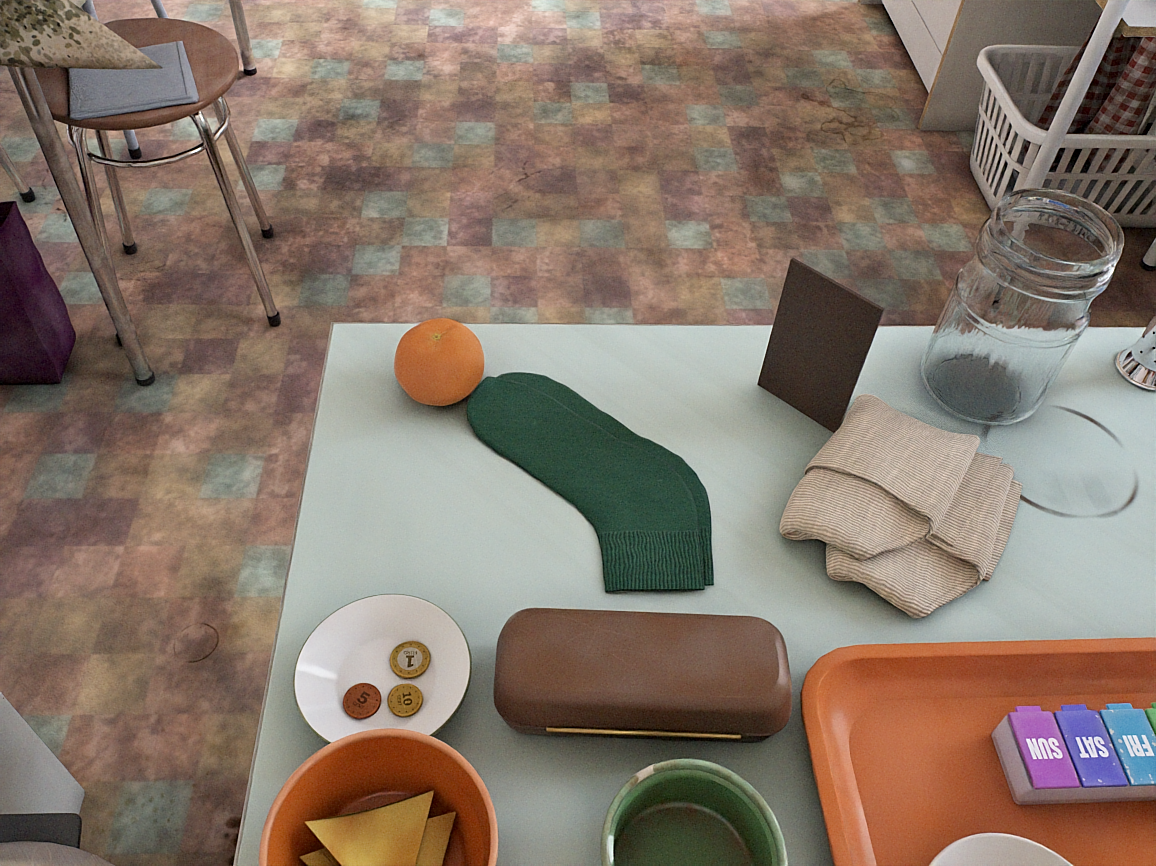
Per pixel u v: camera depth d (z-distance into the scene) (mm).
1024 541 658
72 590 1449
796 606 619
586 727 538
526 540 645
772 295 1932
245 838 516
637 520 653
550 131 2280
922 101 2423
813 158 2246
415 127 2271
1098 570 645
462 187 2127
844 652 575
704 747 557
